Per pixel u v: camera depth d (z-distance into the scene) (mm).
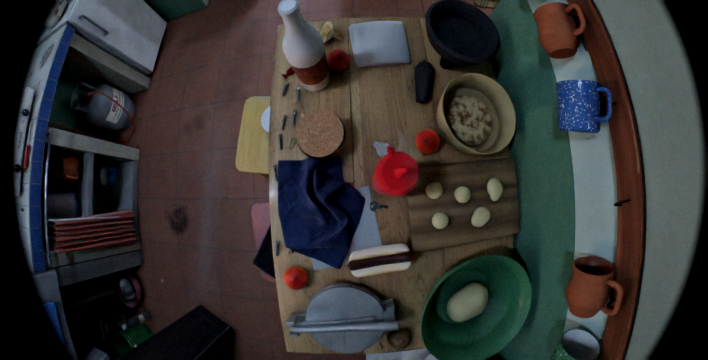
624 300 198
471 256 553
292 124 582
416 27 621
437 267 551
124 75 1117
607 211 274
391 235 560
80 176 859
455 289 540
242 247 1271
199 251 1264
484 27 525
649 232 185
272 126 588
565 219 383
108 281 1203
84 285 958
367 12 1433
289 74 597
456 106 575
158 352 683
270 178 574
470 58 488
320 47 433
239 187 1309
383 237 560
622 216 231
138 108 1371
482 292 492
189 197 1300
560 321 344
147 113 1365
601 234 283
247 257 1265
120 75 1096
